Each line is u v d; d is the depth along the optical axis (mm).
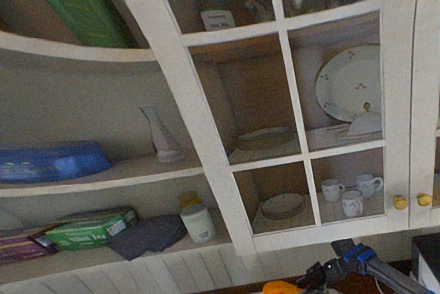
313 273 878
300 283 883
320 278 844
